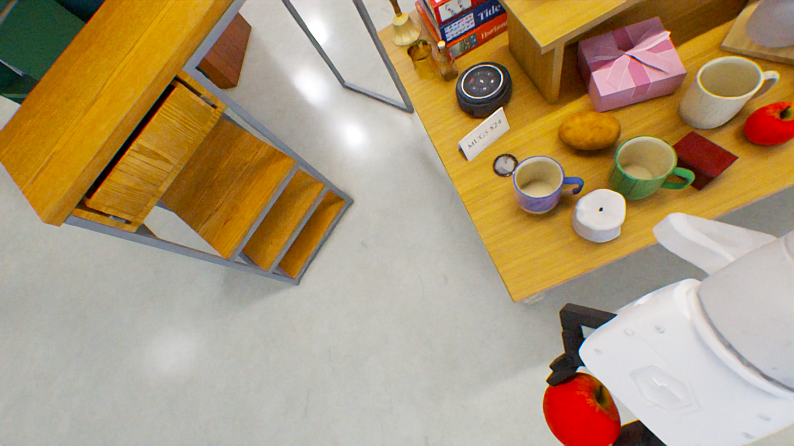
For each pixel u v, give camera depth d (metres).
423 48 0.855
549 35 0.572
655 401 0.259
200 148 1.490
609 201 0.569
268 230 1.501
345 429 1.371
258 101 2.200
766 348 0.191
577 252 0.625
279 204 1.529
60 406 1.909
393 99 1.840
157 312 1.899
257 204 1.276
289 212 1.495
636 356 0.257
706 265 0.238
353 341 1.478
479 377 1.274
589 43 0.686
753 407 0.215
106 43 0.978
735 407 0.221
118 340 1.927
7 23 1.571
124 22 0.984
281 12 2.432
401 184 1.653
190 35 0.854
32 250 2.487
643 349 0.252
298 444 1.412
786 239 0.194
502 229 0.683
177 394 1.683
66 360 2.010
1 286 2.468
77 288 2.187
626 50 0.655
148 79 0.840
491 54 0.828
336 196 1.676
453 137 0.788
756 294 0.194
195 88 0.916
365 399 1.383
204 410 1.606
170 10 0.917
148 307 1.933
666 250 1.211
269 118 2.113
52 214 0.799
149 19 0.940
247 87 2.283
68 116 0.913
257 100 2.206
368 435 1.335
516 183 0.614
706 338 0.215
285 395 1.499
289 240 1.474
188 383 1.683
